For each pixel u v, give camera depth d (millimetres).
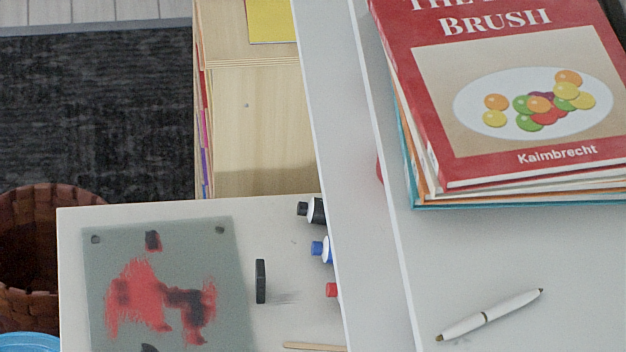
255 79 2621
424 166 1519
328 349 2494
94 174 3830
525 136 1515
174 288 2550
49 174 3828
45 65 4050
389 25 1604
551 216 1534
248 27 2618
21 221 3508
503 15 1616
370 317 1923
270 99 2654
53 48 4088
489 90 1551
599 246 1512
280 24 2623
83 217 2651
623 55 1584
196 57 3116
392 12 1616
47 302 3289
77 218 2650
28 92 3992
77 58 4066
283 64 2594
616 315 1464
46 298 3280
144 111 3956
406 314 1927
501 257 1503
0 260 3529
